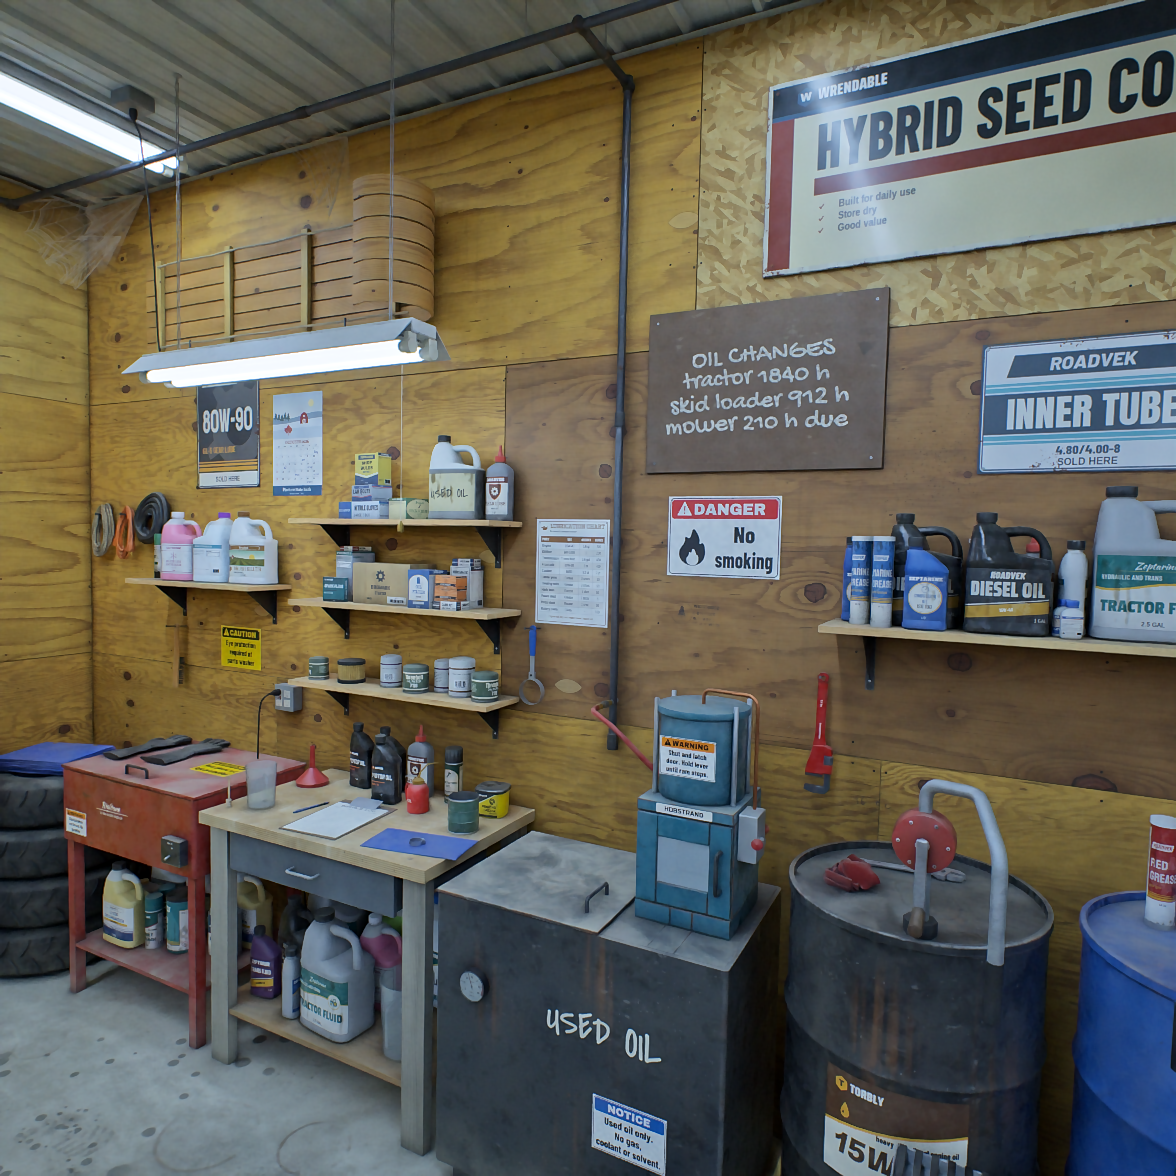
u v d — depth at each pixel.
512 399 2.791
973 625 1.963
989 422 2.109
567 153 2.653
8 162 3.416
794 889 1.850
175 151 3.015
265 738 3.432
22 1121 2.452
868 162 2.210
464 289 2.865
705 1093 1.872
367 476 2.947
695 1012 1.876
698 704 2.111
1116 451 1.983
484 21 2.418
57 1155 2.322
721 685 2.482
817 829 2.363
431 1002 2.350
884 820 2.275
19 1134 2.400
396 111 2.924
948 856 1.616
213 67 2.684
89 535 3.939
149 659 3.791
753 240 2.380
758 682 2.428
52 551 3.789
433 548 2.976
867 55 2.214
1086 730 2.040
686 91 2.457
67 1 2.339
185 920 3.062
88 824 3.033
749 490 2.417
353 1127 2.458
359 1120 2.488
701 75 2.433
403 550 3.042
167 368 2.804
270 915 3.151
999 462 2.102
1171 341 1.923
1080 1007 1.705
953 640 1.936
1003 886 1.411
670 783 2.062
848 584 2.207
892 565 2.057
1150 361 1.943
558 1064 2.057
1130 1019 1.527
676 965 1.893
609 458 2.628
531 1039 2.092
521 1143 2.120
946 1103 1.609
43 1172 2.260
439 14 2.390
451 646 2.956
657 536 2.561
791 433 2.339
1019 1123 1.649
